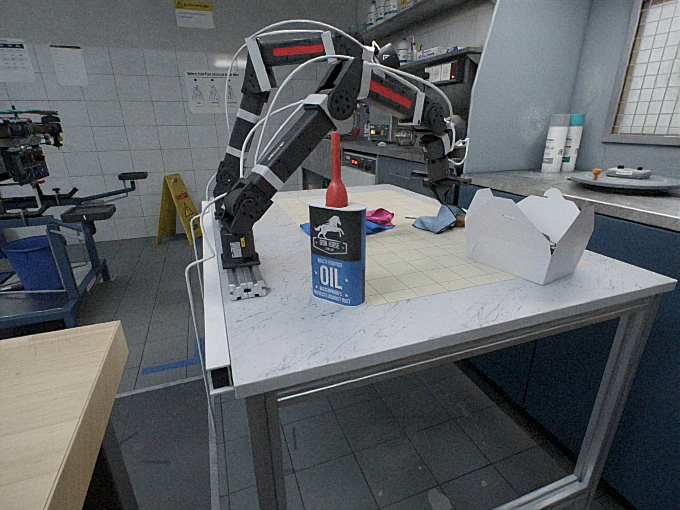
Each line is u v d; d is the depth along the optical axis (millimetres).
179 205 3210
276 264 780
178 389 1521
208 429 1323
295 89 3567
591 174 1165
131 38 2992
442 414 1379
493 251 735
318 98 689
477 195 787
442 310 586
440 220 969
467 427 1320
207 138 3437
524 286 667
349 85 681
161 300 2279
